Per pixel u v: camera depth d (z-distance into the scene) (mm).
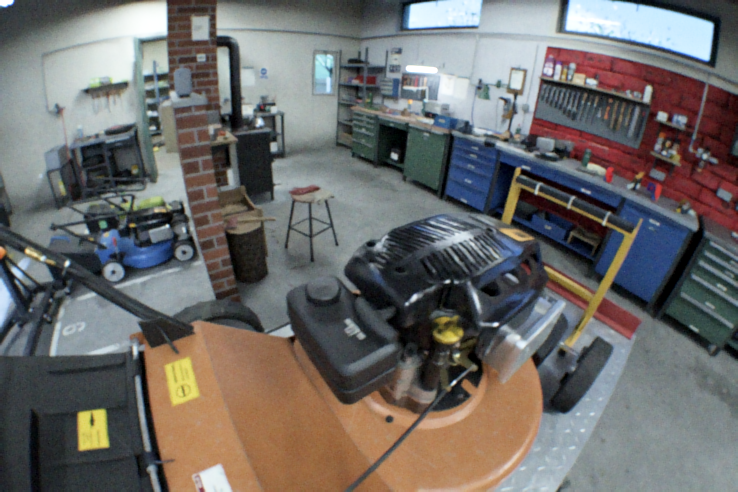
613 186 2061
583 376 513
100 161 3046
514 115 3254
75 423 223
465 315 371
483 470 380
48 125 2595
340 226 2930
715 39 1328
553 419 588
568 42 2458
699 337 1758
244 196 2527
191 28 1974
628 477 954
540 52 2740
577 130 2717
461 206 3650
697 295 1626
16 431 157
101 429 237
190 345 398
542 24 2595
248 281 2055
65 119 2749
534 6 2575
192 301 1832
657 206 1799
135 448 242
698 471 842
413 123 3683
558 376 698
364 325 370
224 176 2822
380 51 4745
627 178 2429
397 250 404
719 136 1594
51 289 1460
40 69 2165
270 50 4246
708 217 1840
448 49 3681
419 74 4207
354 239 2735
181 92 1281
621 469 1000
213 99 2407
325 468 332
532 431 438
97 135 3068
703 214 1878
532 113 3065
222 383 358
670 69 1764
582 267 2630
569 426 568
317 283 407
